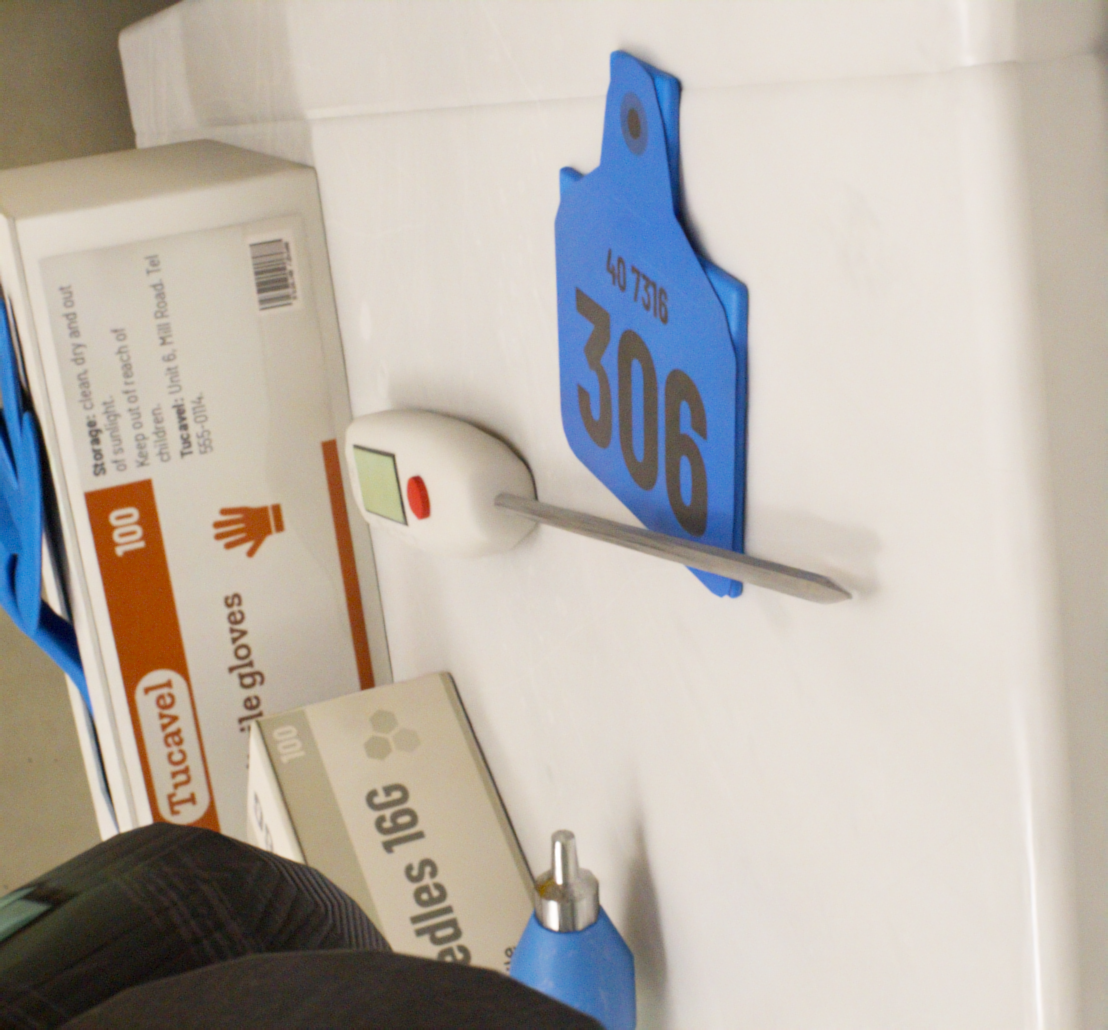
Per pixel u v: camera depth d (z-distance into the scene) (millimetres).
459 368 341
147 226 395
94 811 689
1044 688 188
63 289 391
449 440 323
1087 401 182
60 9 631
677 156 234
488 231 309
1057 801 191
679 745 280
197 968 82
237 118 473
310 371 418
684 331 239
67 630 467
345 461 428
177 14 519
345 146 381
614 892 325
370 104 358
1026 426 181
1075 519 185
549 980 299
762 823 257
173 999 55
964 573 193
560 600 317
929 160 181
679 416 247
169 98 556
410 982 56
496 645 359
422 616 407
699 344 236
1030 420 181
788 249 213
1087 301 180
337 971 56
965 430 186
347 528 432
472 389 337
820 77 198
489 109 297
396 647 437
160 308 401
